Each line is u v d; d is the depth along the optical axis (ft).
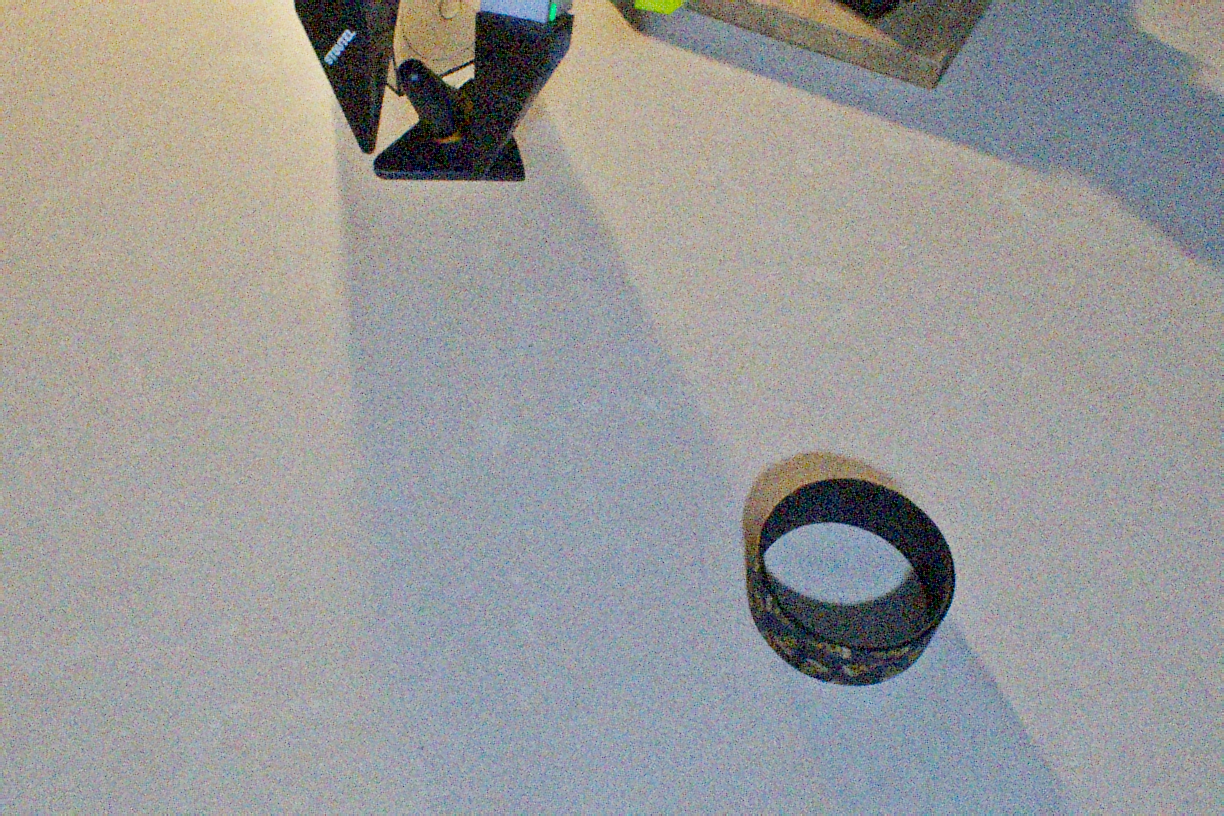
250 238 1.625
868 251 1.606
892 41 1.835
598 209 1.664
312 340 1.500
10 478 1.359
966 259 1.595
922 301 1.543
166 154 1.746
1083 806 1.108
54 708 1.174
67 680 1.194
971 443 1.390
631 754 1.142
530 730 1.158
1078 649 1.214
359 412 1.422
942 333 1.506
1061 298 1.546
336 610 1.246
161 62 1.900
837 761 1.137
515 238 1.624
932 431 1.402
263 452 1.383
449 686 1.189
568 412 1.422
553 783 1.123
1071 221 1.645
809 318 1.524
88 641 1.223
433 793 1.117
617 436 1.398
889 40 1.837
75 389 1.447
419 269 1.585
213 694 1.184
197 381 1.455
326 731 1.158
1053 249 1.608
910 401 1.432
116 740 1.152
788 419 1.414
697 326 1.515
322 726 1.161
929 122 1.793
